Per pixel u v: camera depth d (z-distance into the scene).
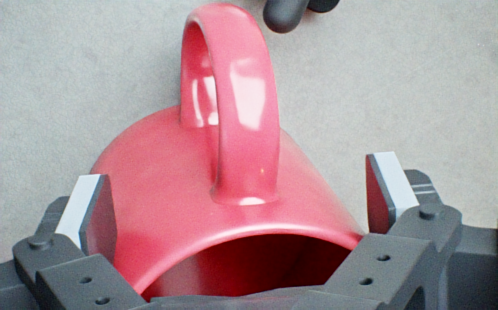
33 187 0.292
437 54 0.304
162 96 0.290
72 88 0.284
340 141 0.308
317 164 0.310
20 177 0.290
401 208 0.190
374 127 0.309
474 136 0.318
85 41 0.279
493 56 0.309
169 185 0.235
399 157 0.315
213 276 0.312
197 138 0.260
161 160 0.252
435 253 0.165
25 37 0.275
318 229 0.208
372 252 0.159
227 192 0.215
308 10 0.290
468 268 0.178
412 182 0.213
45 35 0.276
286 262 0.317
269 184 0.216
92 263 0.163
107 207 0.220
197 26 0.255
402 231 0.177
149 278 0.203
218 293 0.315
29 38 0.275
